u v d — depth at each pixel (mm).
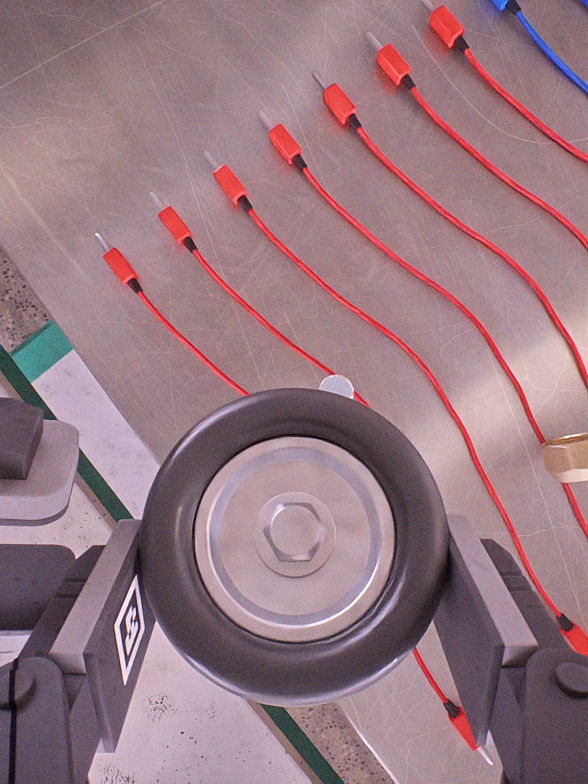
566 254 279
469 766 270
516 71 284
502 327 279
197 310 283
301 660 87
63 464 89
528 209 281
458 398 278
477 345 278
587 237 279
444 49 285
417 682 272
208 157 280
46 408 380
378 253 282
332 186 284
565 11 285
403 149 284
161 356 282
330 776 357
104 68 290
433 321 280
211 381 281
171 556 93
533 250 280
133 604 92
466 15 286
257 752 325
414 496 97
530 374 277
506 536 274
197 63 289
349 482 106
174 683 328
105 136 288
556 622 272
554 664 70
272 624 93
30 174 288
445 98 284
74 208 287
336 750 1098
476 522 275
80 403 889
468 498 275
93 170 288
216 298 283
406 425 278
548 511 274
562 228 280
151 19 290
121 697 85
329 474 107
